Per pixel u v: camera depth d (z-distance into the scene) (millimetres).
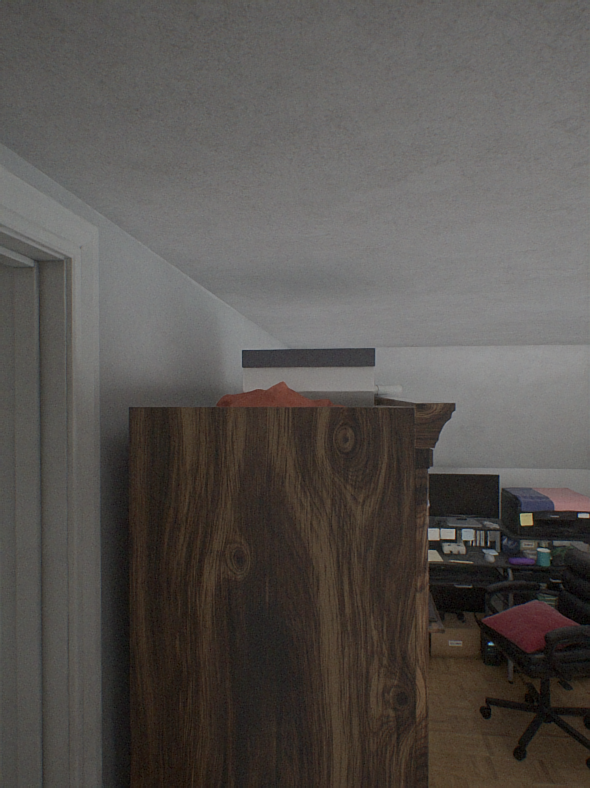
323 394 1082
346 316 1848
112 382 821
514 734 2650
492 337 2581
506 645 2583
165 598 752
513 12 369
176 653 751
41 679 690
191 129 532
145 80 448
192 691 748
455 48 408
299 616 728
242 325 1808
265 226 843
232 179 657
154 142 559
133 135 544
